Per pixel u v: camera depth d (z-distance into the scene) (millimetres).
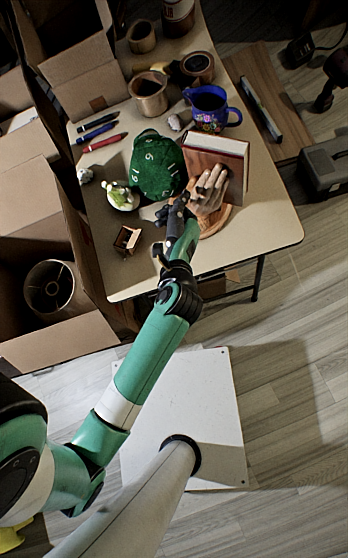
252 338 1529
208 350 1281
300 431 1413
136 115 1039
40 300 1464
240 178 712
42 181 1047
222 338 1565
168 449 1049
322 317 1460
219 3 1867
